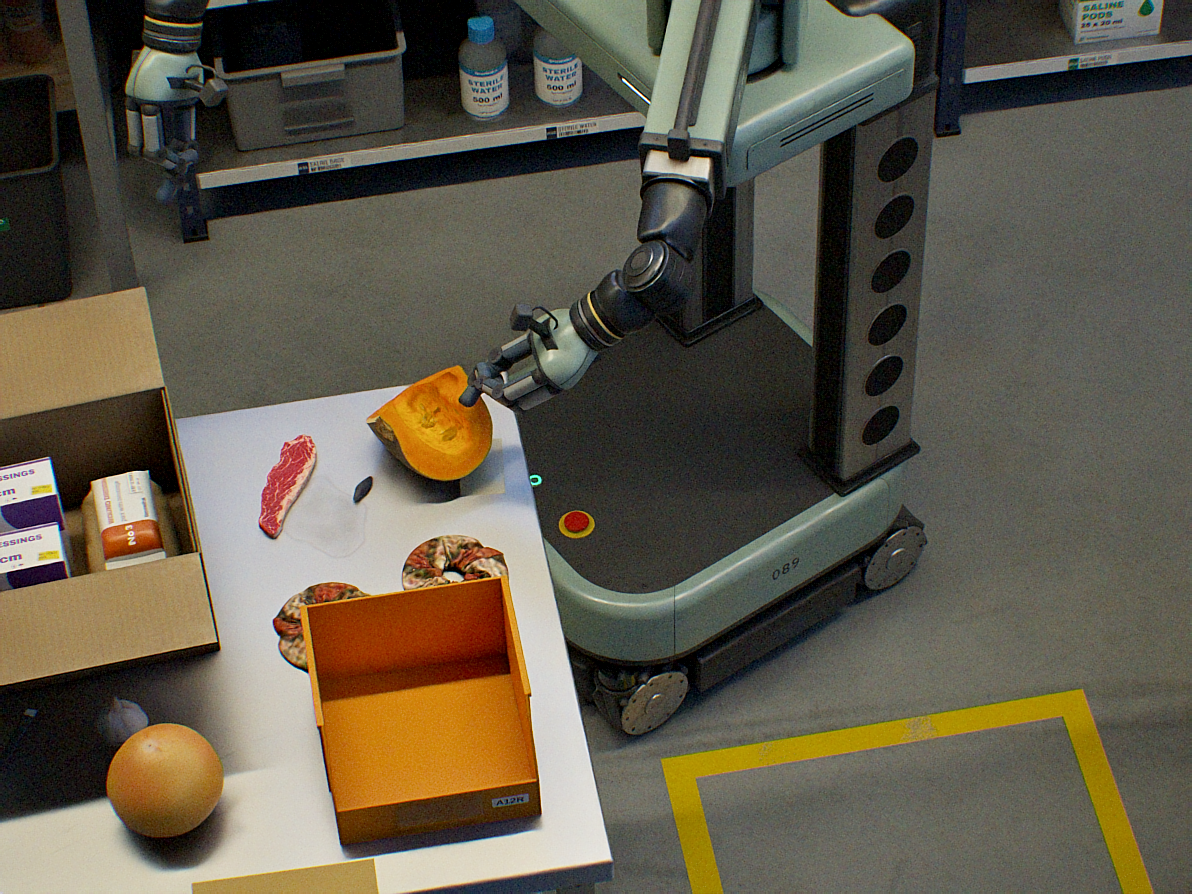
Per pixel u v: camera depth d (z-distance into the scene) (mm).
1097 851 3838
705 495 3934
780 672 4058
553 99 4630
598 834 2824
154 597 2833
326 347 4507
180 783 2765
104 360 3035
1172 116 4821
